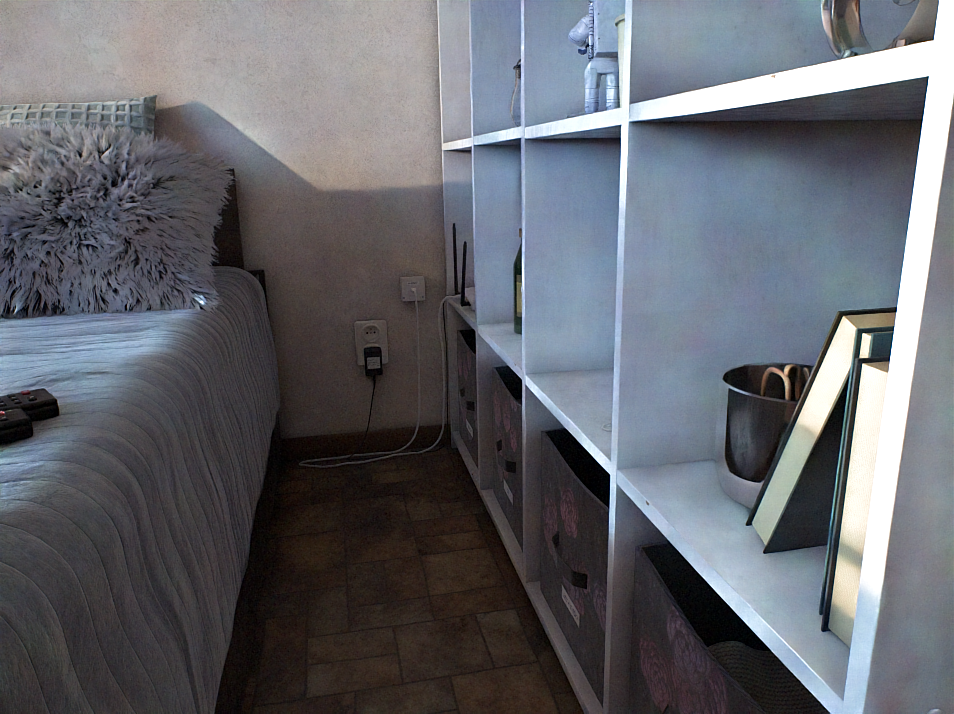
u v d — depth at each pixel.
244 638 1.006
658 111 0.612
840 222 0.745
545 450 1.099
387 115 1.706
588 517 0.924
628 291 0.715
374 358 1.799
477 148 1.372
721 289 0.736
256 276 1.665
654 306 0.725
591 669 0.960
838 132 0.719
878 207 0.750
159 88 1.592
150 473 0.643
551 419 1.142
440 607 1.230
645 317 0.726
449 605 1.235
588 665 0.970
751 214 0.722
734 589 0.547
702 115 0.579
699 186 0.703
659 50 0.661
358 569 1.351
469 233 1.782
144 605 0.564
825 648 0.479
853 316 0.487
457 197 1.753
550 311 1.095
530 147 1.026
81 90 1.561
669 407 0.759
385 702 1.014
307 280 1.764
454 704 1.007
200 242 1.257
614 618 0.814
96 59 1.553
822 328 0.773
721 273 0.732
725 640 0.834
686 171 0.696
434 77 1.706
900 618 0.401
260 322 1.540
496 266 1.439
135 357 0.844
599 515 0.886
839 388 0.496
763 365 0.722
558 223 1.063
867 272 0.767
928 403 0.367
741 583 0.555
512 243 1.434
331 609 1.230
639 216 0.698
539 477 1.164
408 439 1.910
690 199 0.704
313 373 1.827
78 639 0.449
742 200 0.716
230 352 1.135
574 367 1.128
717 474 0.702
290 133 1.671
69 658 0.433
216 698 0.718
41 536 0.459
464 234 1.780
